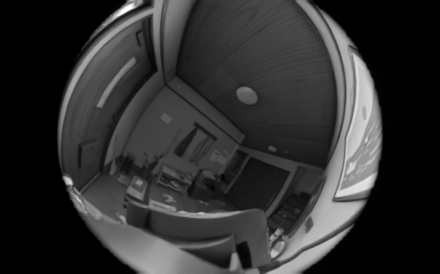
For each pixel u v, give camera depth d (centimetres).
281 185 202.4
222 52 79.5
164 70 112.8
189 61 117.5
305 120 90.1
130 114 105.4
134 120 133.6
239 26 40.6
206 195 208.6
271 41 41.6
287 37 29.4
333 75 22.4
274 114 127.6
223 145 255.1
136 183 105.5
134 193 90.1
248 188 280.9
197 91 203.5
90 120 25.9
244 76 99.3
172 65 123.3
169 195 148.5
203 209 168.2
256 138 260.4
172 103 182.6
